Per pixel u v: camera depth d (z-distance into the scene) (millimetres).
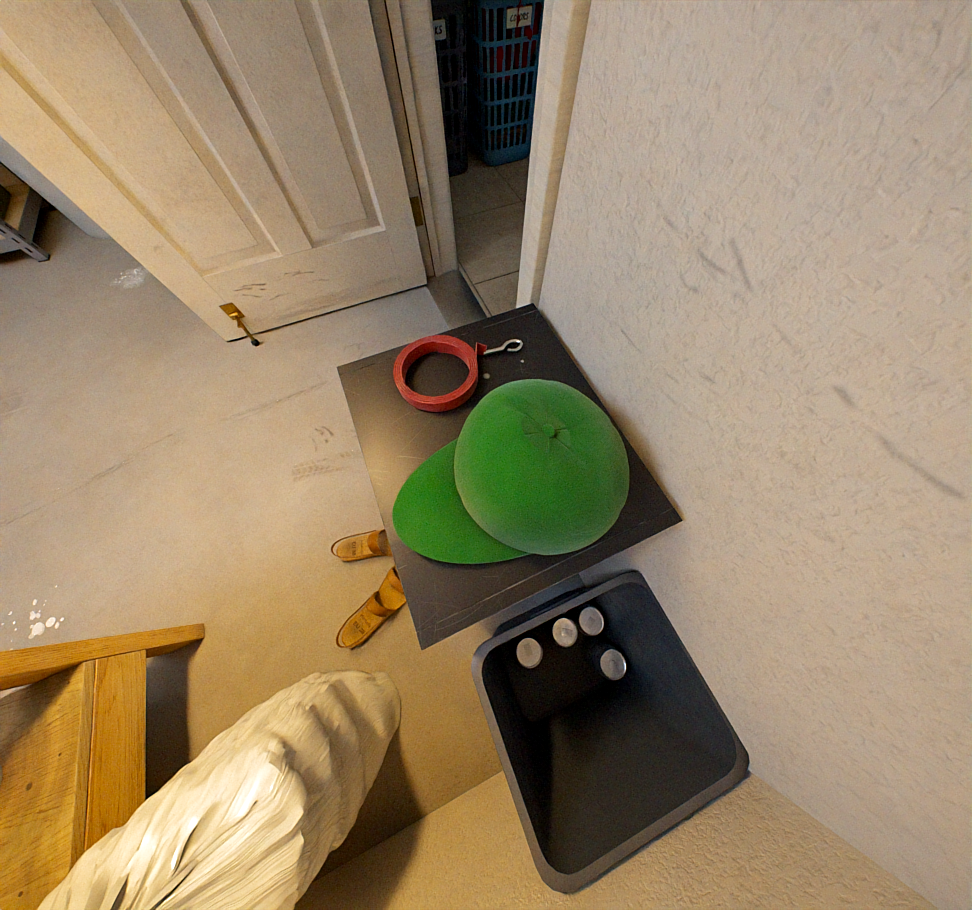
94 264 1316
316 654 751
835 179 148
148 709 708
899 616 191
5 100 580
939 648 179
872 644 212
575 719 641
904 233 136
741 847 336
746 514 267
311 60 680
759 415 224
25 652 478
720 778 393
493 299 1233
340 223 960
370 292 1188
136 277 1284
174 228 824
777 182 168
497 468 232
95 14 548
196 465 948
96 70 592
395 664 743
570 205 324
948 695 183
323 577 821
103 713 535
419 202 1031
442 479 318
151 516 886
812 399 191
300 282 1058
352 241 1014
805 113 149
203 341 1146
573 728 615
